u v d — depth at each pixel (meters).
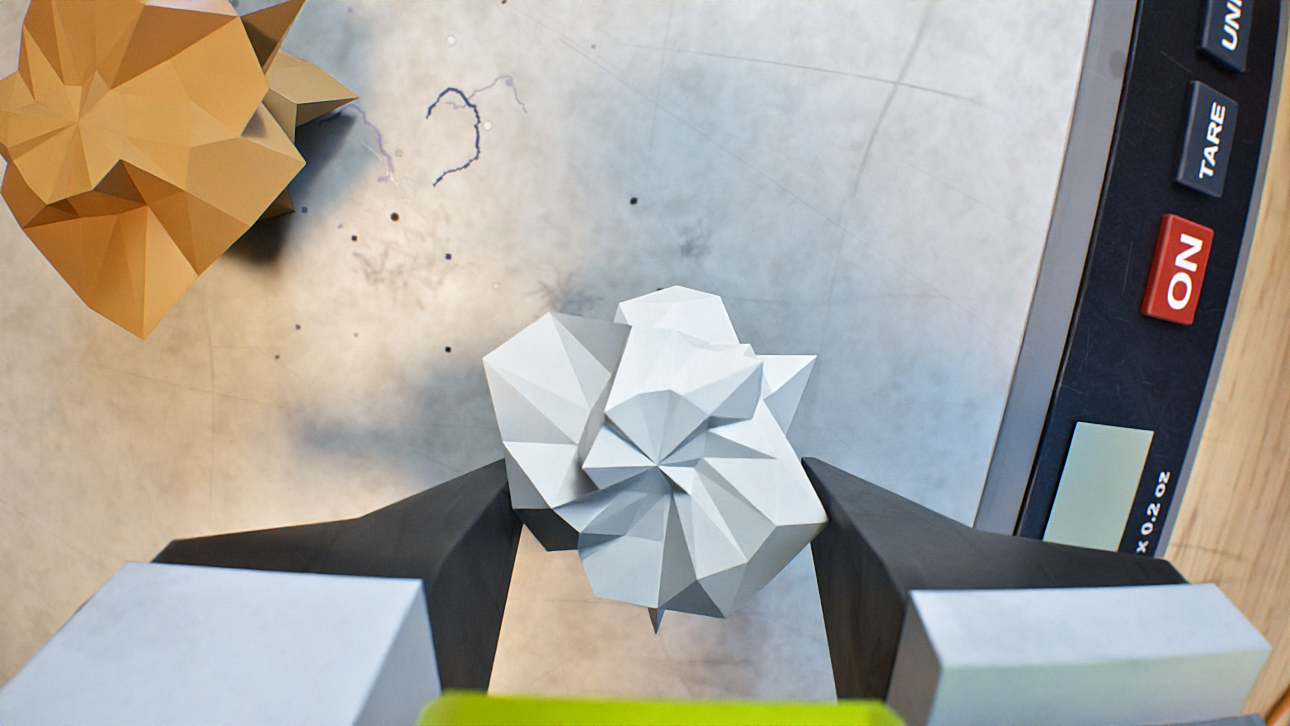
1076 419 0.170
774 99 0.146
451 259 0.151
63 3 0.093
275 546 0.086
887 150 0.148
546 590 0.164
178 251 0.110
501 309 0.153
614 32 0.143
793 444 0.159
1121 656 0.065
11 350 0.152
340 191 0.148
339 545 0.087
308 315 0.152
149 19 0.096
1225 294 0.180
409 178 0.148
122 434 0.156
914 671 0.073
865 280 0.153
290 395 0.155
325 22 0.142
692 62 0.144
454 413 0.156
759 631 0.166
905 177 0.149
